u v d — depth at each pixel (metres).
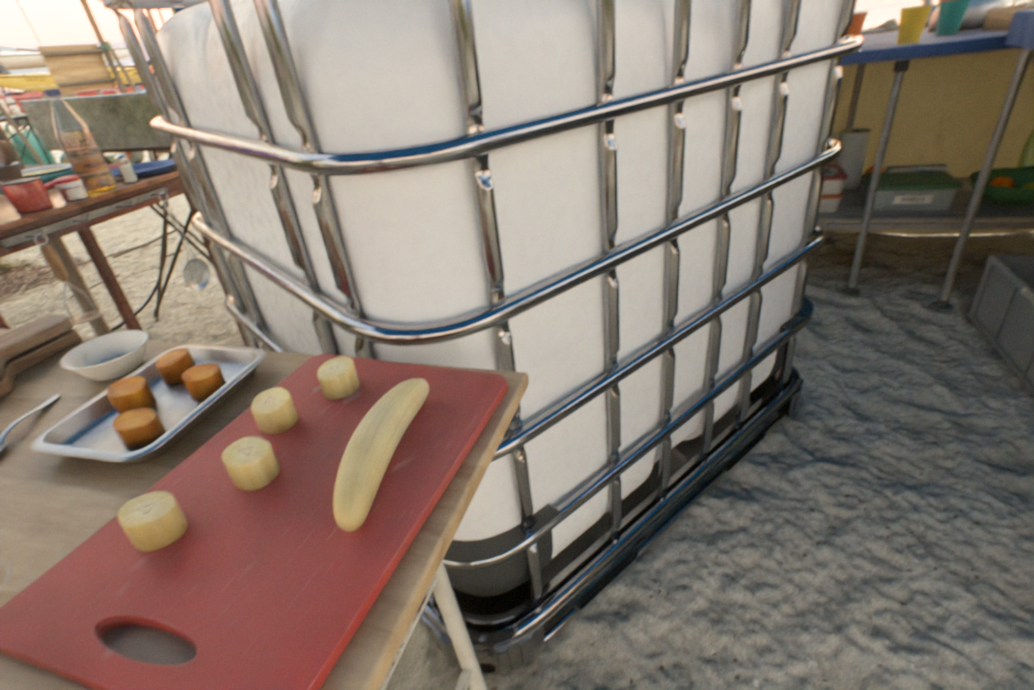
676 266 0.957
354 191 0.645
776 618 1.091
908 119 2.384
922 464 1.397
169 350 0.718
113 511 0.500
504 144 0.624
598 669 1.040
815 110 1.158
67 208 1.578
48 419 0.645
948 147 2.397
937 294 2.126
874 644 1.031
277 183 0.759
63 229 1.605
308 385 0.630
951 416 1.537
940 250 2.459
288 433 0.555
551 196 0.743
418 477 0.481
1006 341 1.720
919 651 1.014
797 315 1.420
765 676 1.001
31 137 5.943
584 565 1.114
